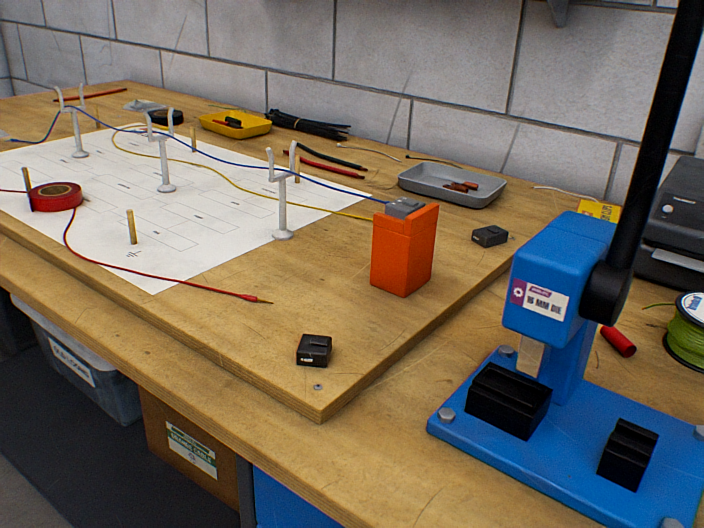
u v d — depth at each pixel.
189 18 1.465
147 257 0.701
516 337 0.619
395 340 0.574
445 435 0.477
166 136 0.858
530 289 0.415
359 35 1.184
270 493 0.511
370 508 0.420
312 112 1.329
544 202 0.969
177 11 1.483
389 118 1.210
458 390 0.518
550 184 1.052
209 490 1.275
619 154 0.969
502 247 0.769
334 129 1.219
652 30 0.870
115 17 1.646
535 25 0.971
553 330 0.415
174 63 1.560
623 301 0.420
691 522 0.402
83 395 1.533
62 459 1.339
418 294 0.653
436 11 1.067
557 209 0.944
